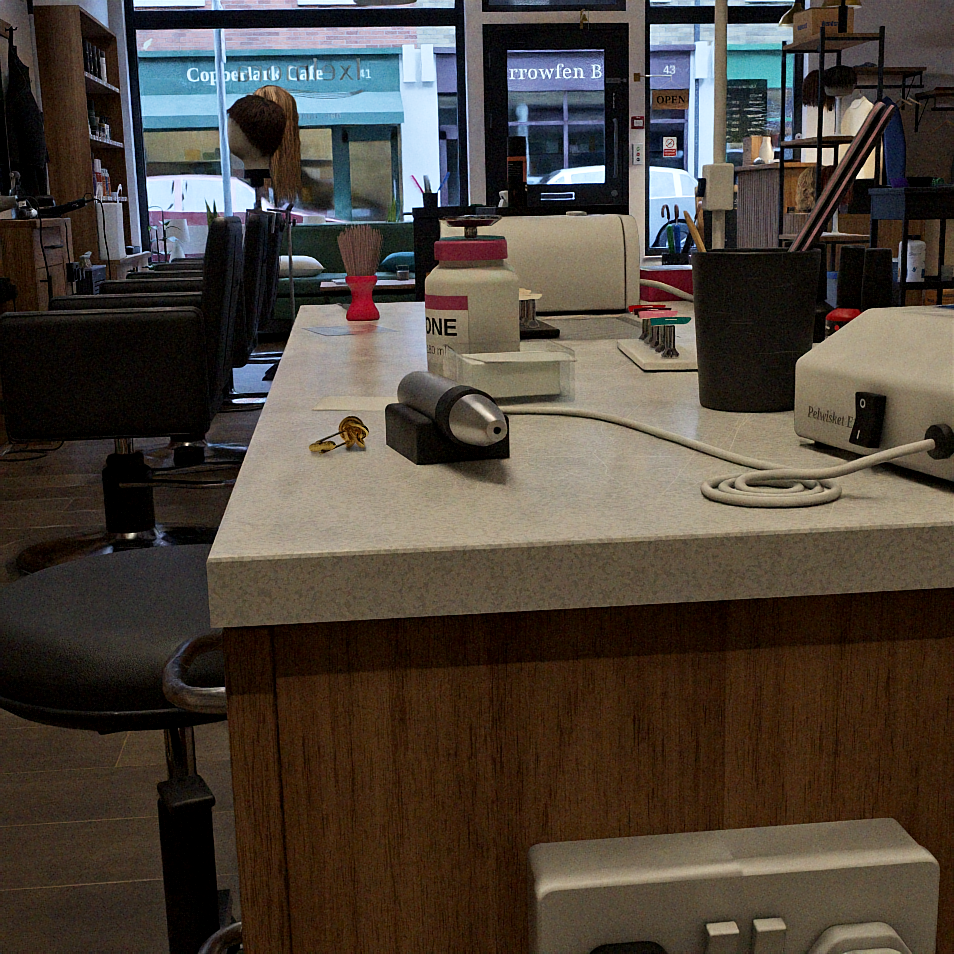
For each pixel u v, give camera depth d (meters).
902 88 9.782
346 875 0.483
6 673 1.068
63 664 1.047
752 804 0.494
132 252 7.850
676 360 0.886
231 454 4.651
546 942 0.459
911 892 0.470
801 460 0.580
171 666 0.624
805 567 0.467
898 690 0.491
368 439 0.657
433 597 0.454
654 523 0.474
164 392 3.059
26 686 1.057
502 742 0.478
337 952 0.489
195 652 0.657
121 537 3.361
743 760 0.490
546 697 0.477
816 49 7.324
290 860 0.479
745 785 0.492
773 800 0.495
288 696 0.466
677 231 9.538
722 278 0.698
